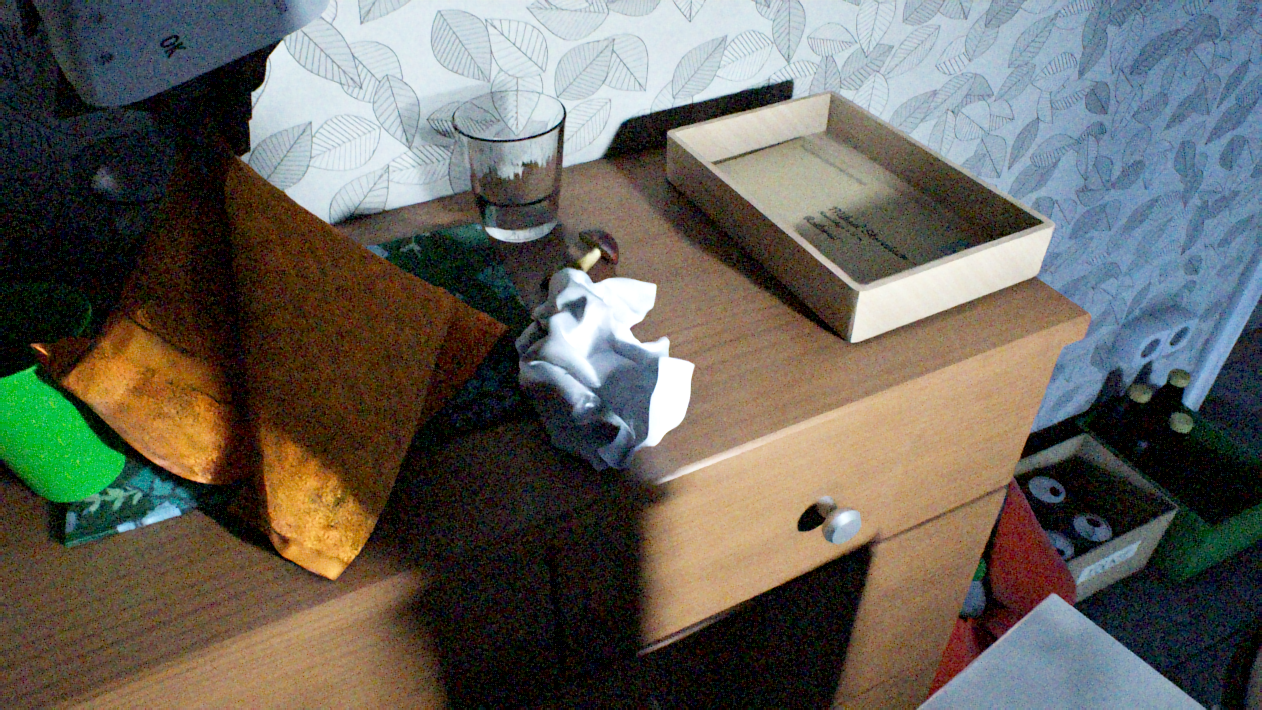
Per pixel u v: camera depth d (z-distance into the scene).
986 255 0.598
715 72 0.800
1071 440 1.466
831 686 0.821
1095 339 1.402
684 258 0.672
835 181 0.736
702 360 0.581
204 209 0.400
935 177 0.702
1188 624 1.366
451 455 0.520
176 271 0.401
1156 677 0.512
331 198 0.710
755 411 0.543
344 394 0.446
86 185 0.625
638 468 0.510
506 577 0.512
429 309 0.516
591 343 0.536
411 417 0.496
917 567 0.752
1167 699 0.502
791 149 0.781
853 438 0.589
